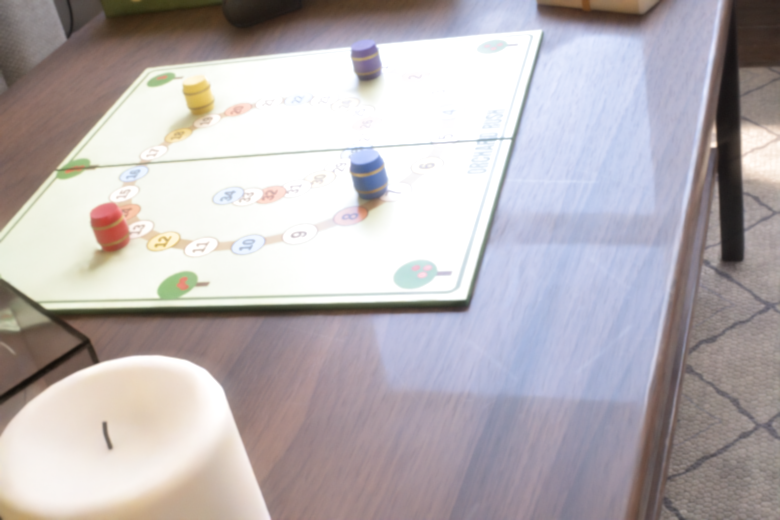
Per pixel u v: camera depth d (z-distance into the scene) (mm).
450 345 483
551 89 668
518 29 754
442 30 779
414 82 707
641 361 449
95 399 321
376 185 589
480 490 408
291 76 756
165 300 553
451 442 433
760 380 1044
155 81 801
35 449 306
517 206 566
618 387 439
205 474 288
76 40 929
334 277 539
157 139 716
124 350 531
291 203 609
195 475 285
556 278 508
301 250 566
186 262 580
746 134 1425
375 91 707
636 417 422
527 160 603
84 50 903
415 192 591
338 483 427
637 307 478
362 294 522
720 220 1172
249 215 607
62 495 287
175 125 728
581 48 708
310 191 615
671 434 804
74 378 326
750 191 1314
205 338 525
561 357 461
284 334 515
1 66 1626
